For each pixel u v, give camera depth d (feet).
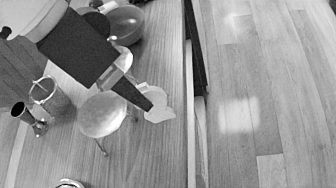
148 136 1.805
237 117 5.435
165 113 1.329
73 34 0.879
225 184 4.746
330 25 6.090
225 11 7.232
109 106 1.763
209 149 5.212
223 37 6.719
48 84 2.085
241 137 5.176
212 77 6.131
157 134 1.797
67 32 0.866
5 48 4.791
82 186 1.646
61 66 0.908
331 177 4.194
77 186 1.658
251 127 5.234
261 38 6.405
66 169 1.810
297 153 4.673
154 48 2.240
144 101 1.210
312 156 4.545
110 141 1.854
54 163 1.861
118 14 2.400
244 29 6.700
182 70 2.044
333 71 5.374
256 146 4.990
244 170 4.798
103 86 1.002
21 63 5.181
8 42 4.648
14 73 5.479
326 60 5.579
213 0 7.608
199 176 3.696
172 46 2.202
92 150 1.848
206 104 5.786
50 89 2.133
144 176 1.654
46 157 1.906
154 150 1.737
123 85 1.076
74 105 2.115
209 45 6.682
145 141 1.789
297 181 4.382
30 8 0.743
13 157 6.261
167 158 1.685
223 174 4.863
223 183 4.767
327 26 6.097
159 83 2.026
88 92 2.153
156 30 2.356
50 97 1.890
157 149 1.736
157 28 2.368
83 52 0.926
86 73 0.968
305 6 6.657
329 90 5.165
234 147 5.102
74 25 0.867
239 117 5.423
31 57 5.019
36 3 0.747
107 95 1.802
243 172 4.783
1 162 6.265
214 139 5.301
